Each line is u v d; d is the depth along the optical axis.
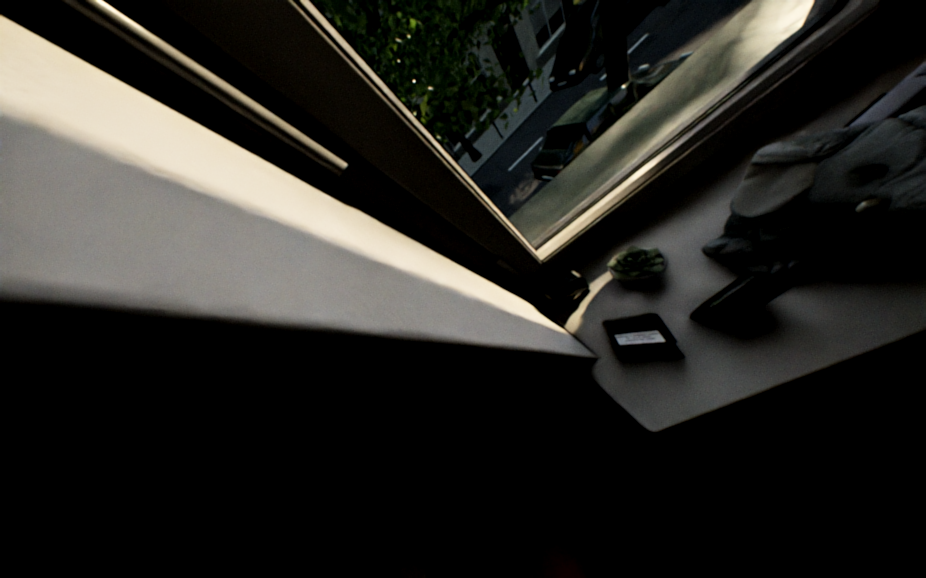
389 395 0.092
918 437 0.526
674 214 0.384
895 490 0.518
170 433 0.051
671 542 0.684
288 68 0.124
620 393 0.326
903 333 0.210
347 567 0.120
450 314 0.098
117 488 0.062
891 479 0.526
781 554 0.570
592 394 0.638
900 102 0.227
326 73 0.131
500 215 0.278
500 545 0.317
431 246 0.264
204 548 0.290
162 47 0.094
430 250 0.230
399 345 0.062
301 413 0.071
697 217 0.360
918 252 0.223
